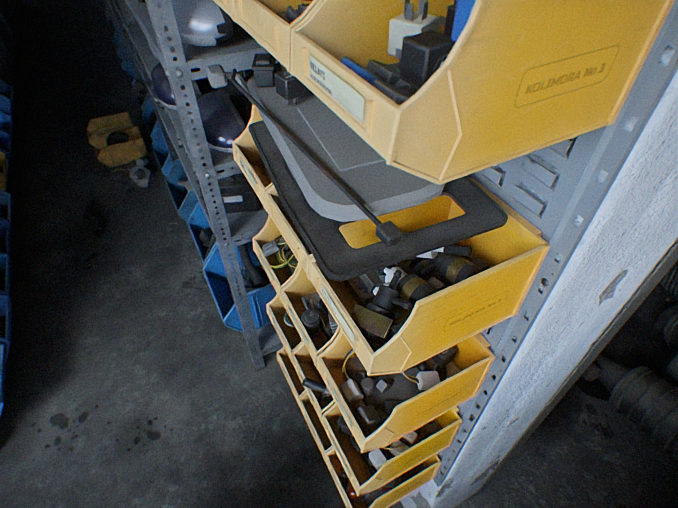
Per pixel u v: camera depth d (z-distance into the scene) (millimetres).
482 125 256
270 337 1681
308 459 1468
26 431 1544
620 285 572
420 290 434
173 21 790
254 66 553
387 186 415
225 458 1473
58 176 2685
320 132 485
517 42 226
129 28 1751
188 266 2122
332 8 307
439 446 773
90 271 2103
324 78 281
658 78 295
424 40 274
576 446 1492
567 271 441
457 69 219
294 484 1413
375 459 737
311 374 899
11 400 1629
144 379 1687
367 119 243
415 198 410
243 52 887
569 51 250
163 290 2013
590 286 508
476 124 253
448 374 643
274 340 1671
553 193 403
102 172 2712
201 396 1635
